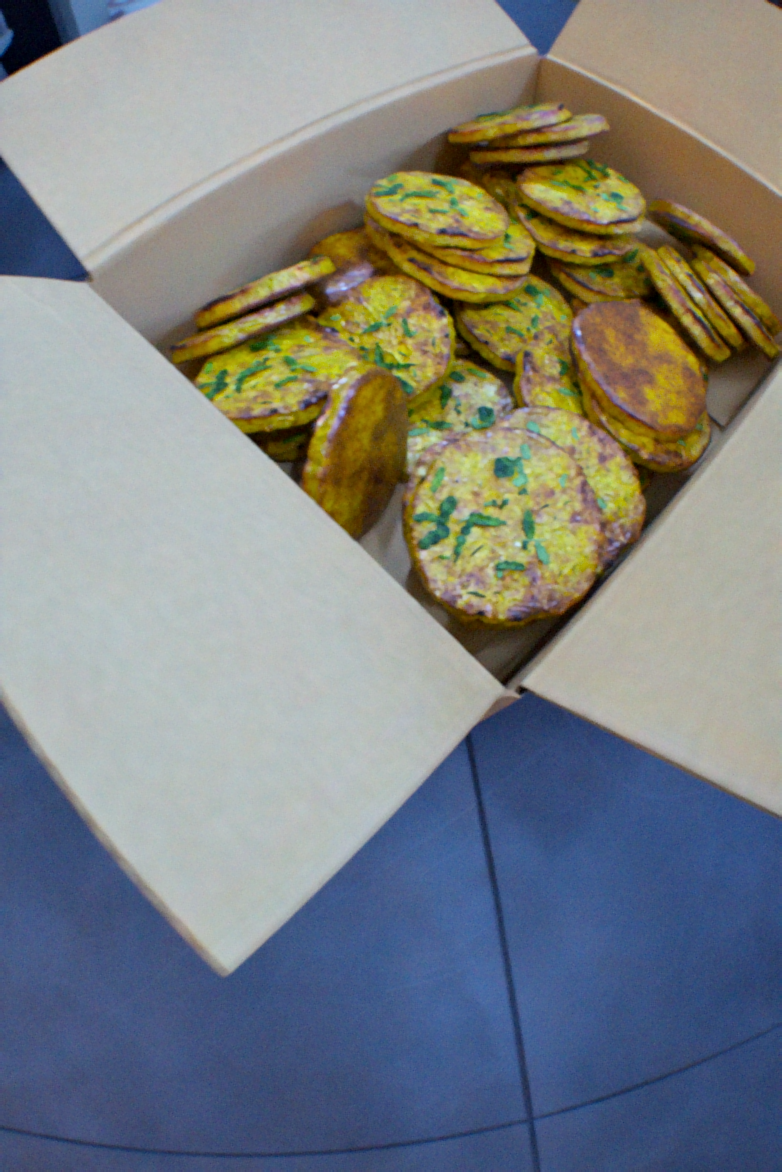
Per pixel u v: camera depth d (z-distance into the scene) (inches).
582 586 10.49
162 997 10.92
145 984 10.99
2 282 8.95
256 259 14.26
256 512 8.19
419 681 7.51
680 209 13.11
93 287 11.17
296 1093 10.29
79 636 5.26
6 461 6.18
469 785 12.32
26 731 4.43
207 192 11.36
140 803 4.49
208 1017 10.82
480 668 8.61
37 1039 10.37
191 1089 10.23
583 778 12.32
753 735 5.79
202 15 10.16
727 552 7.85
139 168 10.65
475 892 11.68
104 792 4.37
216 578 6.84
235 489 8.31
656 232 16.52
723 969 10.90
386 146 13.89
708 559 7.99
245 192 12.12
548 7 23.25
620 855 11.82
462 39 12.78
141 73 10.08
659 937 11.24
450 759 12.48
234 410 11.22
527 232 13.90
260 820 4.99
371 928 11.48
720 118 12.10
